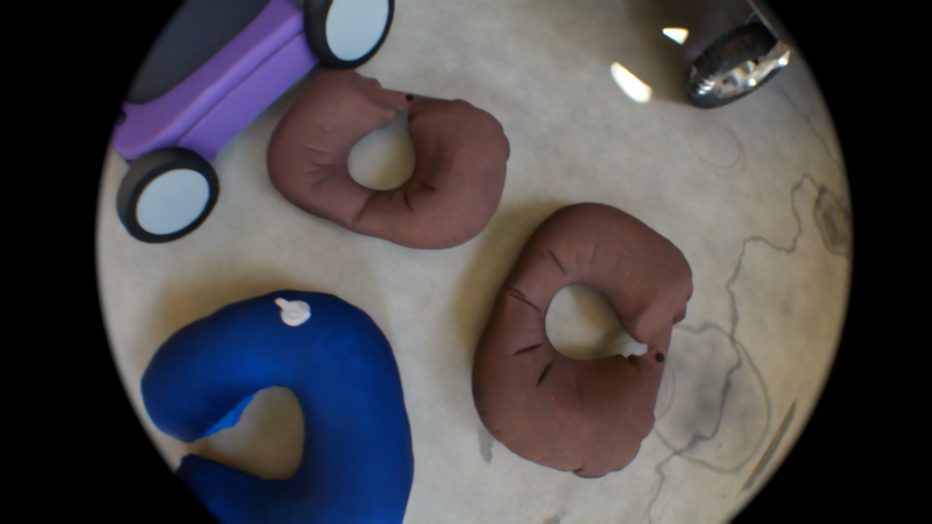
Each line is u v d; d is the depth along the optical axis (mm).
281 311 350
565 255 427
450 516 396
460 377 449
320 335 343
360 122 485
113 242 462
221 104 429
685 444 438
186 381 324
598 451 357
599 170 557
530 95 593
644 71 633
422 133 483
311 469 325
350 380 333
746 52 449
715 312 499
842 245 558
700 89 530
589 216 442
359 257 487
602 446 357
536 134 569
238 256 474
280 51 460
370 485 307
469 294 482
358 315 384
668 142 586
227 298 455
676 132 594
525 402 366
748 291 513
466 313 474
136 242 466
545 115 582
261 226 490
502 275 493
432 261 492
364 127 491
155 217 400
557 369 398
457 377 448
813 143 628
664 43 665
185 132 406
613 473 423
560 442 358
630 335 437
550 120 580
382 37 577
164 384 318
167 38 355
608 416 365
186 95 397
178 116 388
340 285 473
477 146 457
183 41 373
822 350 491
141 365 414
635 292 427
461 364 454
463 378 448
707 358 477
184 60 388
